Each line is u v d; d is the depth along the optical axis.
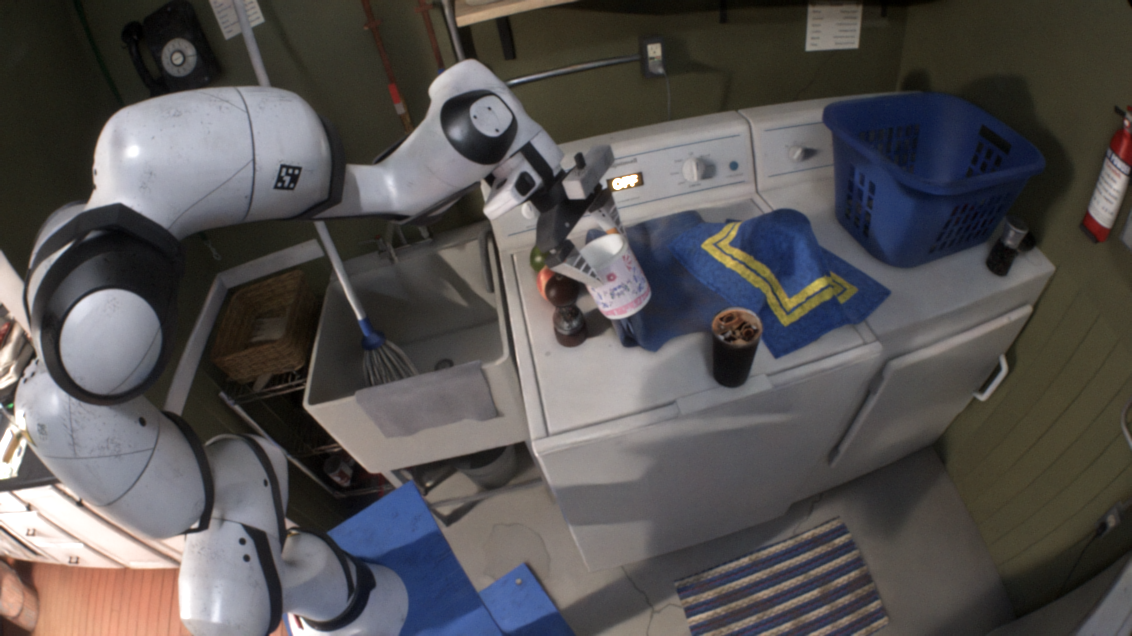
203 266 1.252
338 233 1.323
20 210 0.580
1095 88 0.509
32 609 1.356
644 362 0.871
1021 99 0.775
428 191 0.524
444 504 1.538
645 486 1.000
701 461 0.965
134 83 0.855
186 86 0.861
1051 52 0.607
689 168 1.113
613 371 0.869
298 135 0.319
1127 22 0.246
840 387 0.868
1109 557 0.576
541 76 1.096
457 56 1.029
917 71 1.122
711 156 1.116
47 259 0.199
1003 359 0.983
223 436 0.476
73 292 0.187
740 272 0.879
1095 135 0.567
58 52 0.637
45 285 0.183
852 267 0.932
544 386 0.874
